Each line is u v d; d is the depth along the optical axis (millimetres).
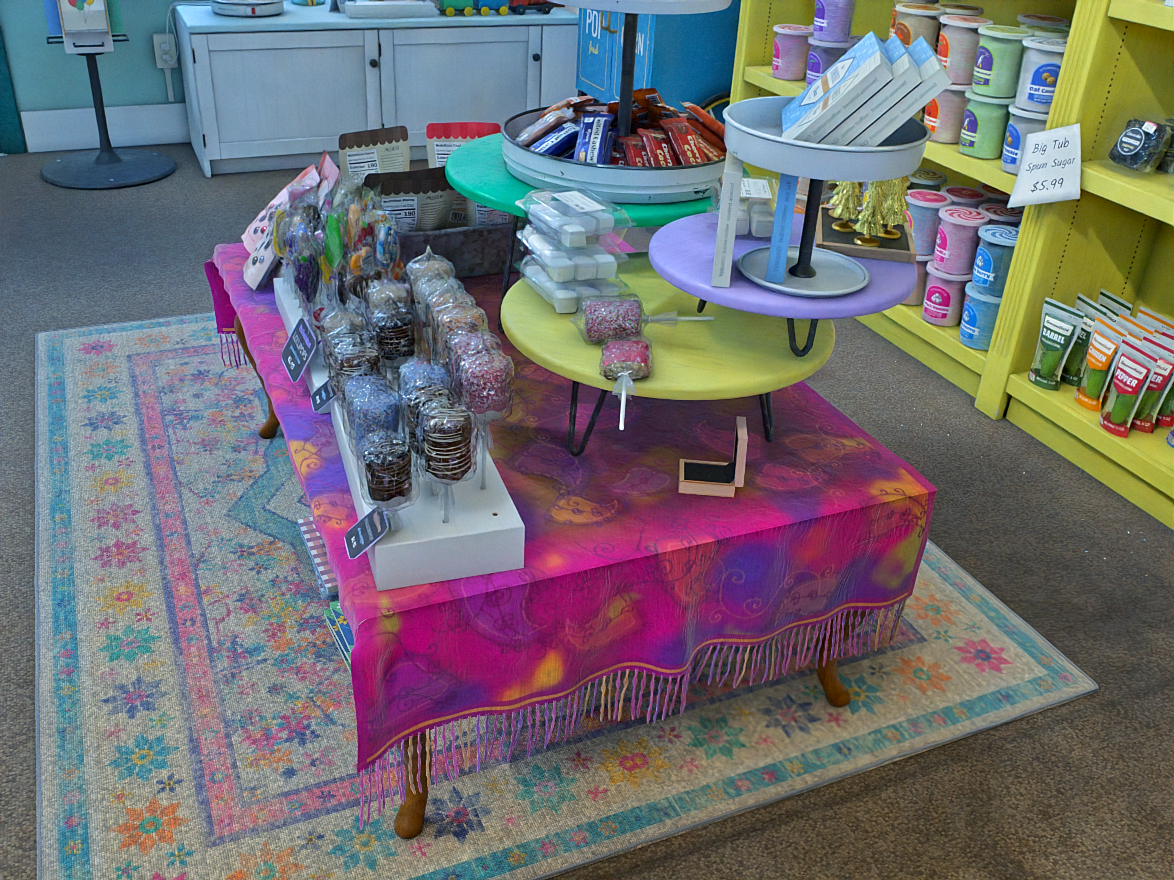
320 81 3813
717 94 3537
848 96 1124
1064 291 2429
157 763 1514
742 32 3252
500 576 1251
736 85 3331
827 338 1437
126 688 1637
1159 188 2108
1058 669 1784
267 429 2274
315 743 1563
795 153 1151
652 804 1499
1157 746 1650
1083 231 2360
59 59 3891
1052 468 2366
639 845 1441
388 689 1229
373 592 1212
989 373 2539
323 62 3786
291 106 3814
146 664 1685
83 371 2511
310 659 1715
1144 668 1806
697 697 1686
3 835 1402
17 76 3863
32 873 1356
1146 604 1959
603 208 1435
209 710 1608
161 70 4047
